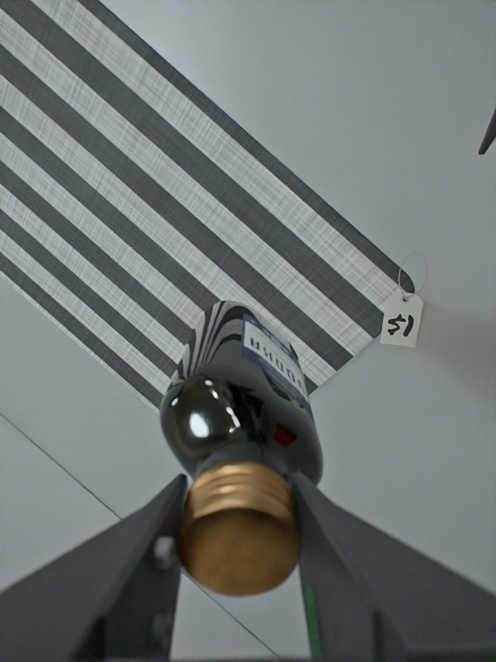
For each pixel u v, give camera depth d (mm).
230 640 610
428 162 314
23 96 405
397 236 342
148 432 536
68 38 368
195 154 370
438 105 299
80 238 449
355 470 449
